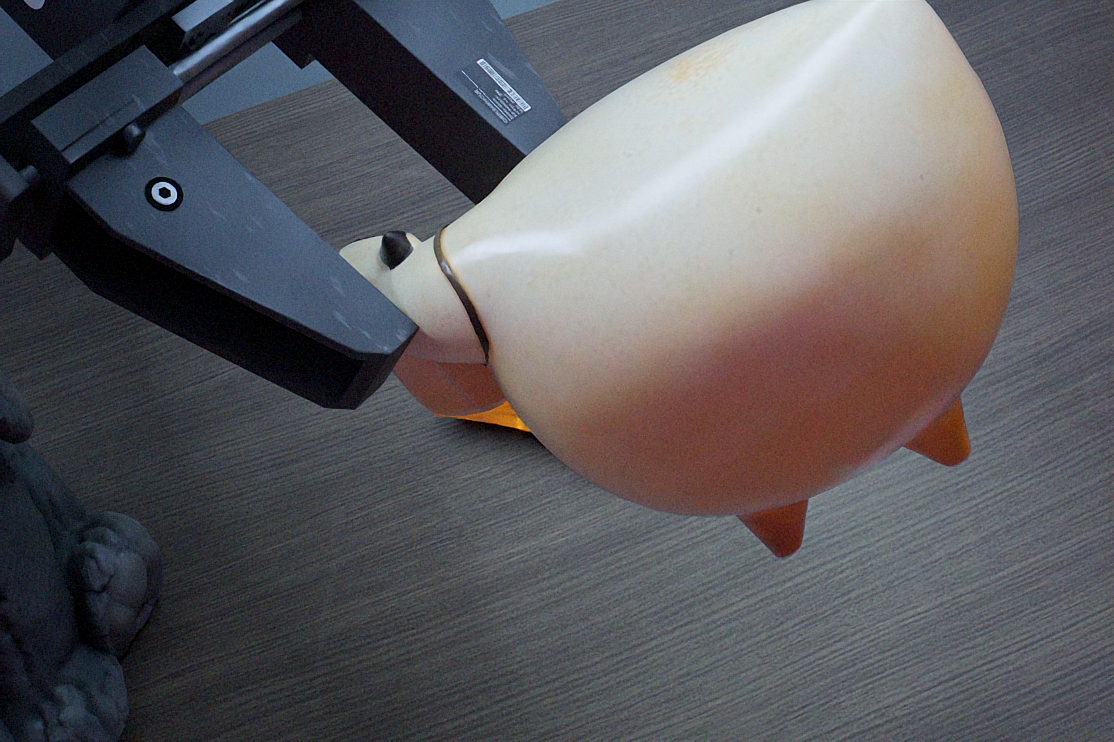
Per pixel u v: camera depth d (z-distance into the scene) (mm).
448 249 367
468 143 418
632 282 352
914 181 361
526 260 359
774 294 353
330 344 356
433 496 694
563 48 917
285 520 686
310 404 734
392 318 366
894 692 618
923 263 367
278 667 631
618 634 641
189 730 608
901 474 695
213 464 709
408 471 704
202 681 625
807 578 658
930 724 607
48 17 373
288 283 357
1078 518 674
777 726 608
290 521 685
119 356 758
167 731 608
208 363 754
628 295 352
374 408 731
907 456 701
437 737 607
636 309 352
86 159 343
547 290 356
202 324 364
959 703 613
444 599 655
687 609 649
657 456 372
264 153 864
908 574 657
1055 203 810
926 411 396
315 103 893
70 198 349
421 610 651
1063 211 806
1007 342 746
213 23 392
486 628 644
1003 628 637
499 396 407
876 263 360
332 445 716
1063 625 636
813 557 665
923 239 365
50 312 781
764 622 643
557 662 632
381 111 425
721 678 625
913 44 364
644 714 614
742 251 351
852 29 362
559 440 375
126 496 696
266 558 671
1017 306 762
